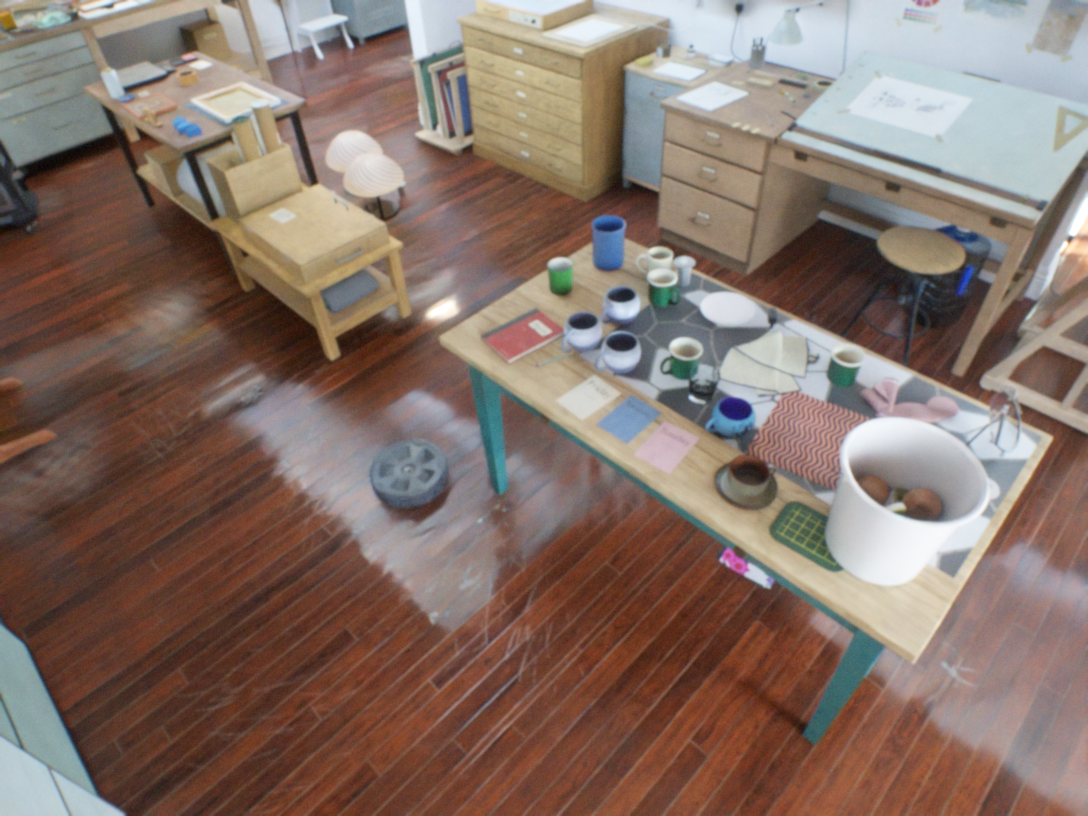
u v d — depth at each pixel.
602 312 2.088
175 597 2.394
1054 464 2.631
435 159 4.696
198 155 4.361
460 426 2.918
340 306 3.224
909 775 1.890
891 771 1.901
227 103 3.572
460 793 1.916
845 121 2.981
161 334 3.461
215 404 3.079
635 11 4.057
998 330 3.200
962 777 1.878
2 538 2.602
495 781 1.934
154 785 1.957
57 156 5.069
